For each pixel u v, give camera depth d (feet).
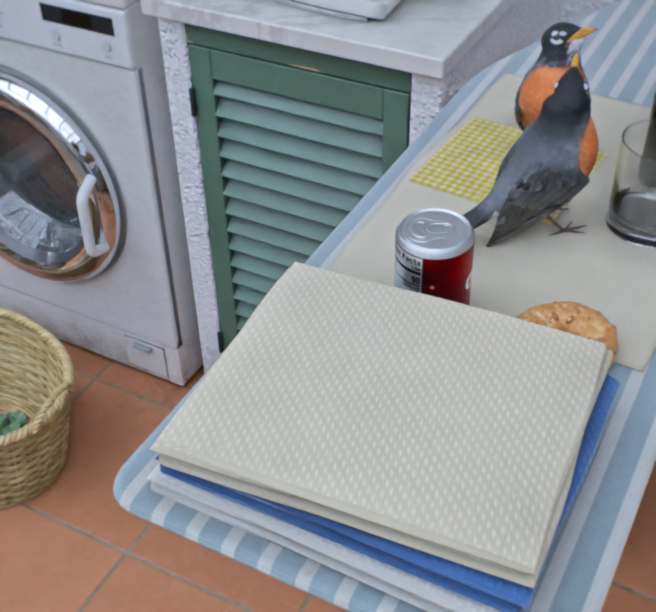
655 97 3.212
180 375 6.699
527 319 2.748
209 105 5.265
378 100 4.735
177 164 5.633
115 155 5.734
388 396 2.339
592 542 2.276
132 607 5.486
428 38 4.513
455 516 2.068
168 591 5.562
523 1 5.255
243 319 6.210
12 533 5.889
